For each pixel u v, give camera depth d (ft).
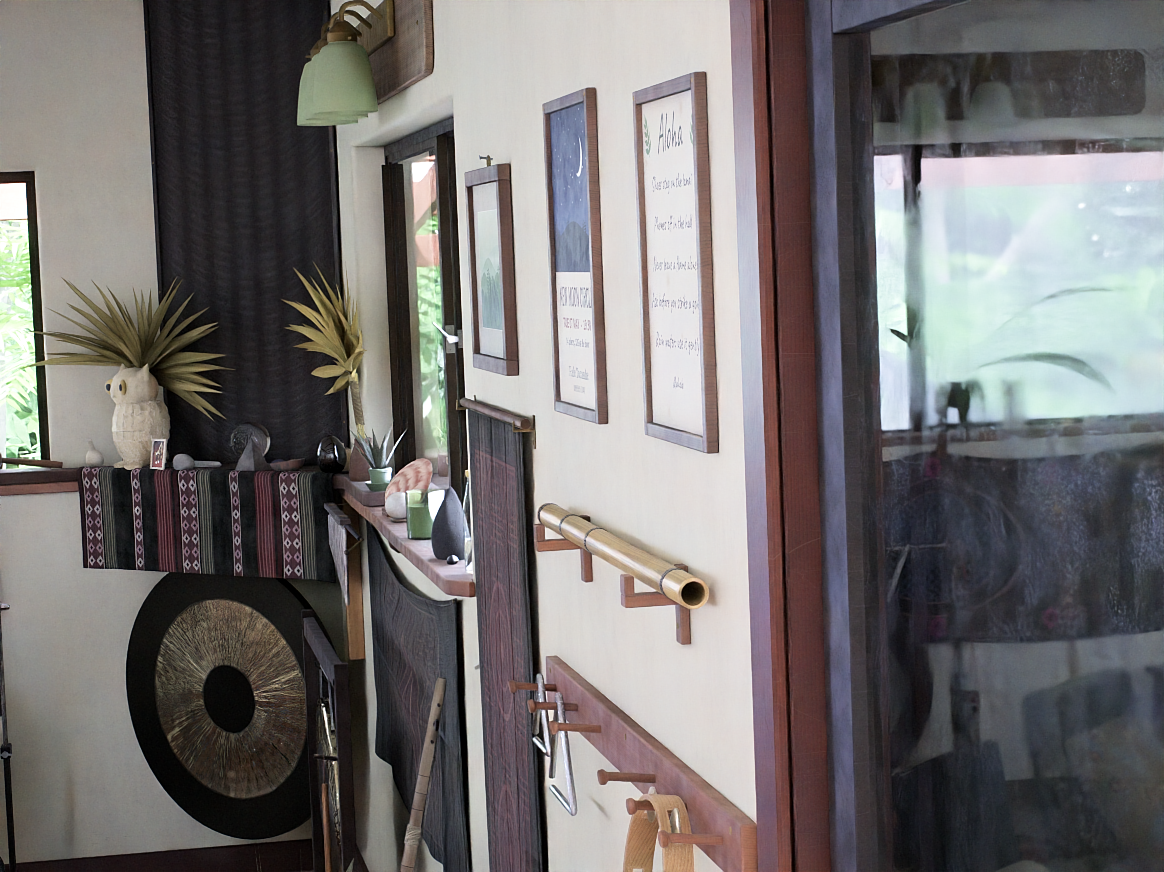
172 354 21.859
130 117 22.290
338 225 21.215
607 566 10.522
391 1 16.220
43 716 22.509
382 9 16.434
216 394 22.169
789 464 7.691
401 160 19.416
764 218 7.637
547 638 12.087
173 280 22.336
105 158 22.272
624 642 10.252
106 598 22.546
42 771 22.542
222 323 22.056
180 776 22.104
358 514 19.391
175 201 22.240
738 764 8.456
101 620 22.551
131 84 22.271
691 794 8.909
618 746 10.178
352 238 20.301
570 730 10.504
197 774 21.980
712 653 8.742
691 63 8.590
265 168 21.625
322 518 20.606
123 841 22.730
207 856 22.843
